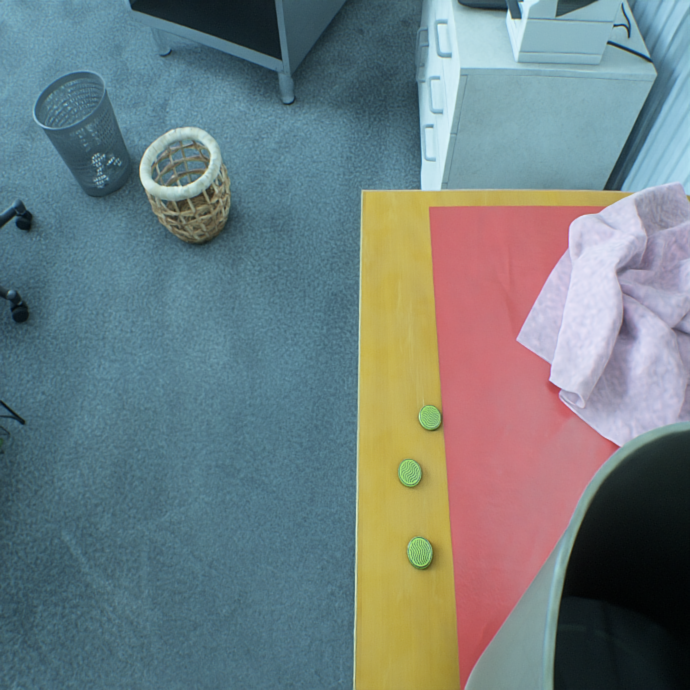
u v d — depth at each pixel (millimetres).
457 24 1012
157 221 1643
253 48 1725
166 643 1097
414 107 1849
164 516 1221
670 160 970
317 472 1255
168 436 1312
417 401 537
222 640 1098
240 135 1813
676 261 596
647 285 573
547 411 526
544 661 169
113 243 1608
